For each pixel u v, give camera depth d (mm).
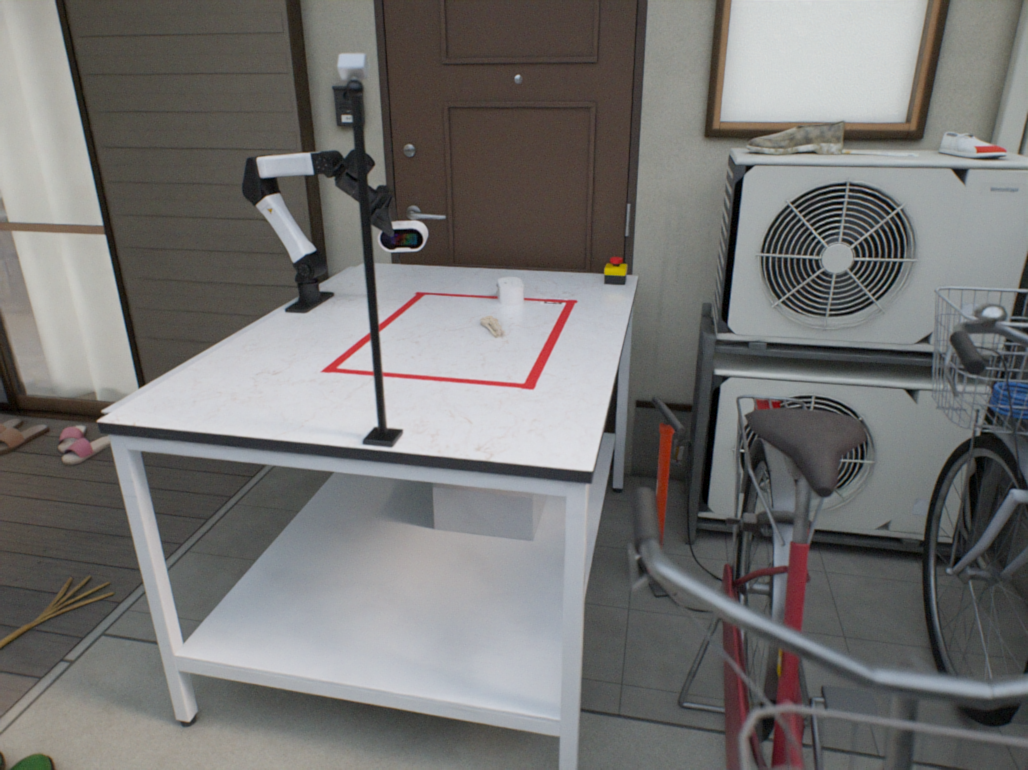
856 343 2177
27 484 2892
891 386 2199
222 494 2814
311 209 2703
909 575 2344
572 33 2387
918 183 1983
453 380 1682
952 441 2225
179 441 1472
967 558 1738
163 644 1721
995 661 2001
